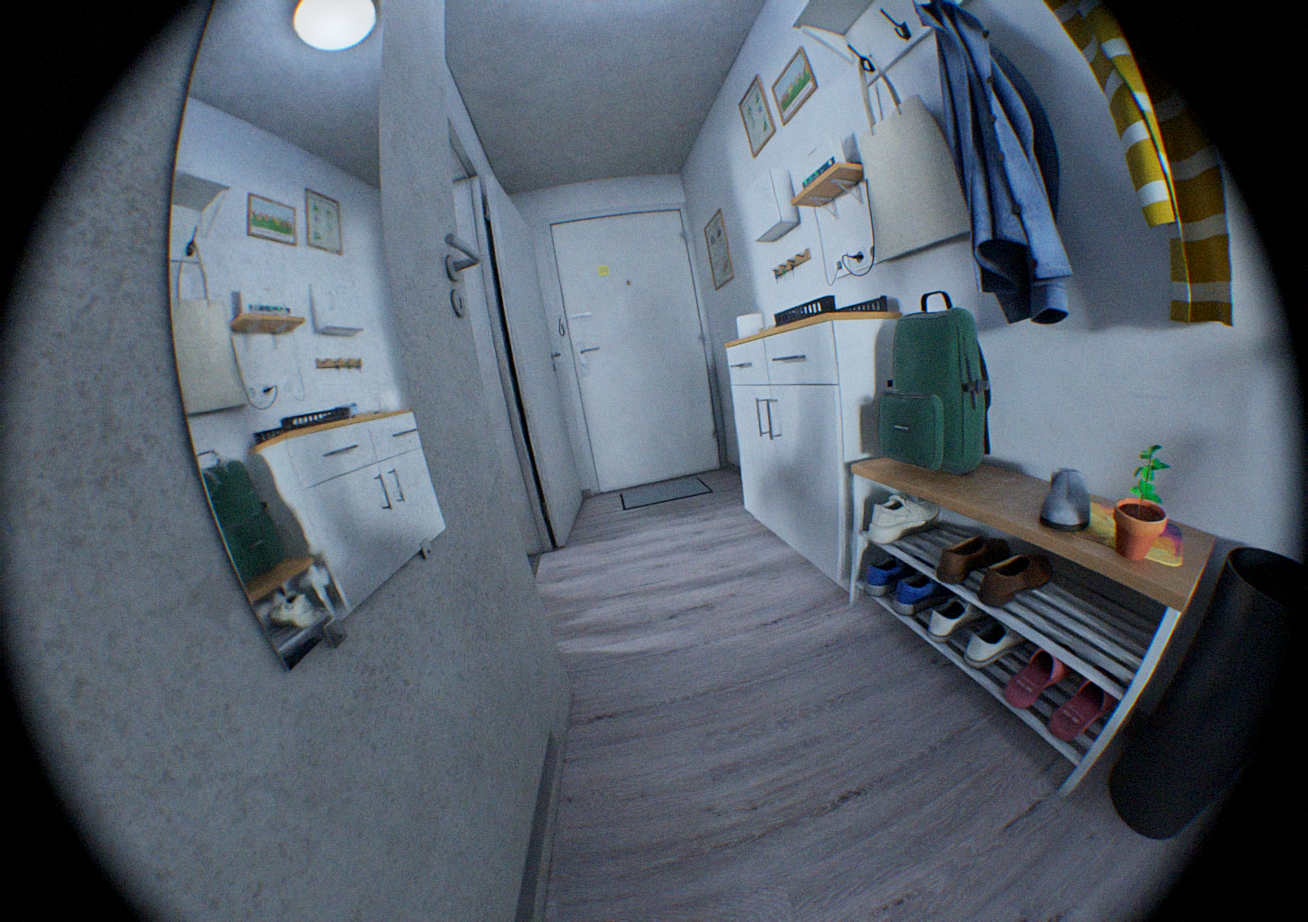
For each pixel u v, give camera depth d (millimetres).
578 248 2338
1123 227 251
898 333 772
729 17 839
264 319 199
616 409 2673
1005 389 638
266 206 178
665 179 2268
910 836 390
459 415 578
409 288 439
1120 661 369
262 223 178
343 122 245
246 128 129
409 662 339
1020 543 656
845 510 1038
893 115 591
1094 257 331
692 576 1441
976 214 444
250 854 95
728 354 1638
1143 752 206
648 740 748
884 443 833
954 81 345
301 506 236
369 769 230
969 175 417
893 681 734
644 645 1090
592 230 2315
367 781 222
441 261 540
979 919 209
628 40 961
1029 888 206
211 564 148
